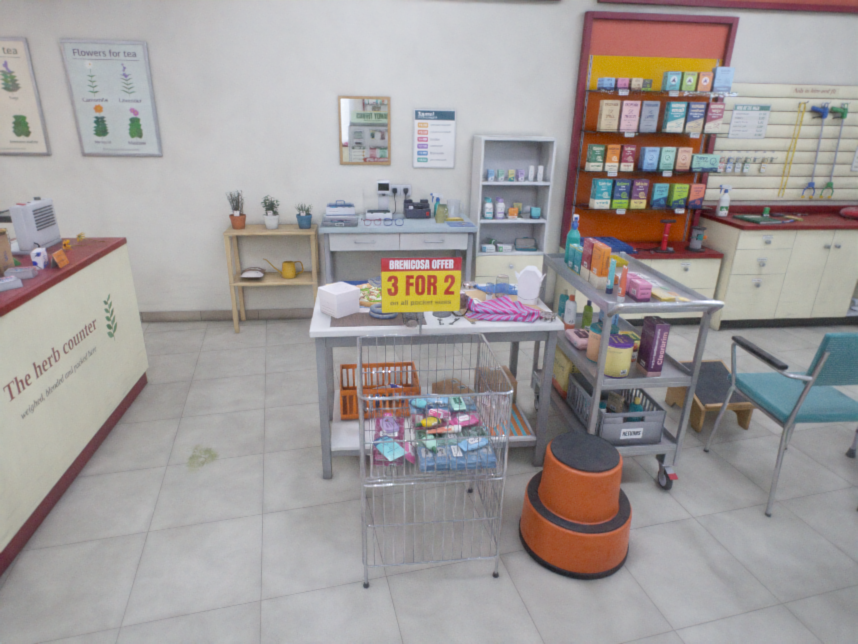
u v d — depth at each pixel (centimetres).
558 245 451.0
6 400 202.0
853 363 212.6
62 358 240.6
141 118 381.2
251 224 416.8
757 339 421.9
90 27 359.4
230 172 401.6
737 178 445.4
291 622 183.4
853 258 425.4
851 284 433.7
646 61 404.6
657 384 230.2
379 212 402.8
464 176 422.0
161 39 366.4
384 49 383.9
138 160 391.7
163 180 398.4
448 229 379.3
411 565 207.1
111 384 287.1
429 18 380.1
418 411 216.3
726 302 426.7
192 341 400.2
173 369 357.3
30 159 383.5
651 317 234.0
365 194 418.4
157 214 406.4
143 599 190.9
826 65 422.8
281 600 191.5
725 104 398.5
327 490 246.9
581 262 254.7
